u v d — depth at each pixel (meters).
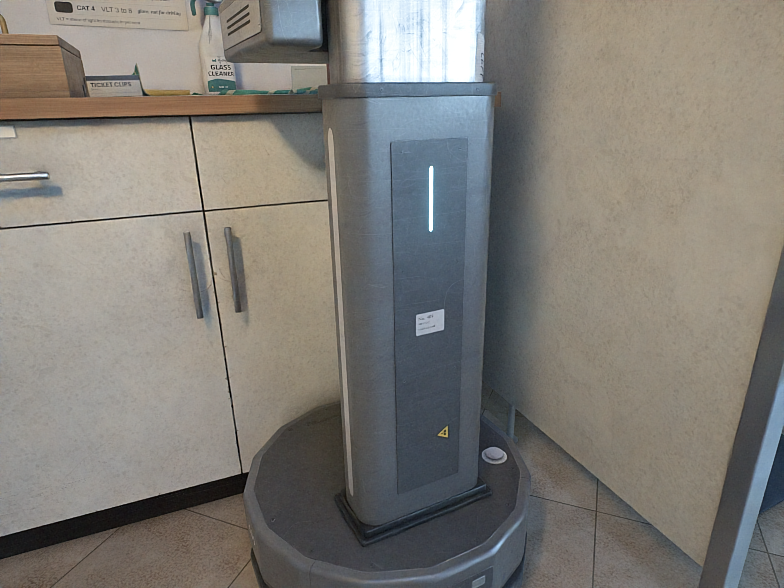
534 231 1.189
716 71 0.746
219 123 0.937
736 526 0.816
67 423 1.001
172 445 1.097
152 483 1.107
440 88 0.634
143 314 0.991
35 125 0.836
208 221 0.982
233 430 1.140
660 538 1.112
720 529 0.844
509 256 1.296
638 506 1.017
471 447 0.856
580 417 1.138
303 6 0.580
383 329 0.706
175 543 1.126
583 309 1.077
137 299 0.978
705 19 0.750
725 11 0.722
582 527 1.145
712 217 0.785
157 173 0.924
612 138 0.940
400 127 0.628
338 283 0.713
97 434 1.030
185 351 1.044
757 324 0.747
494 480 0.934
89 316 0.956
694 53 0.773
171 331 1.021
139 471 1.087
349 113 0.604
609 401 1.048
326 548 0.798
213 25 1.246
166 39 1.290
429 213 0.680
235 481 1.251
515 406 1.375
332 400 1.212
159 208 0.943
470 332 0.778
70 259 0.915
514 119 1.195
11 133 0.826
